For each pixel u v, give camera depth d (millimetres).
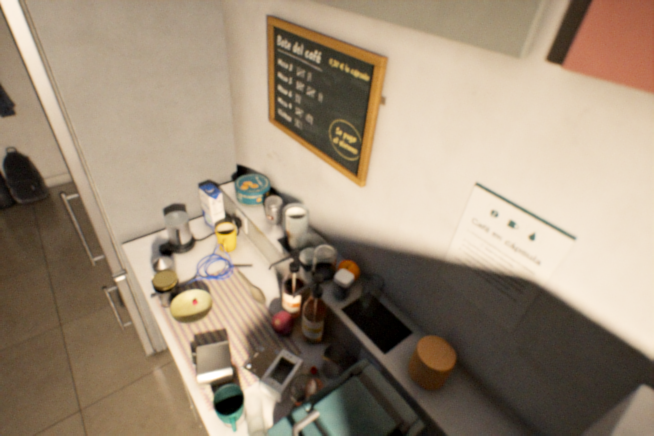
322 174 1241
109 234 1477
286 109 1268
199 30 1274
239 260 1468
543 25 581
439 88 769
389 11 764
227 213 1690
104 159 1309
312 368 1103
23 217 2917
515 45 591
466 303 909
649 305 591
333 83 1022
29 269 2497
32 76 1064
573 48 530
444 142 804
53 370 1955
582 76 562
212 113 1469
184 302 1252
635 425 417
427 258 967
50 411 1793
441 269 937
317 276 1041
